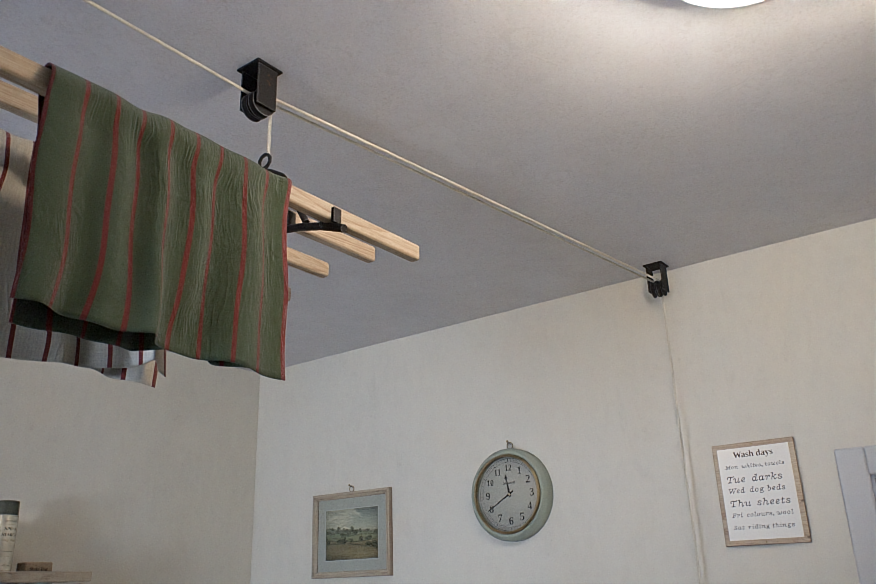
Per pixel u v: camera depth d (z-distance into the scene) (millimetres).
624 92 1614
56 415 2801
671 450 2381
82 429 2864
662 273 2454
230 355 1050
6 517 2440
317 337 3097
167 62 1484
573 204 2080
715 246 2365
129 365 1185
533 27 1419
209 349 1044
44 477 2719
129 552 2897
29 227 882
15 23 1373
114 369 1249
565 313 2719
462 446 2829
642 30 1435
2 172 1108
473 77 1553
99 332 969
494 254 2377
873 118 1730
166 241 1023
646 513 2377
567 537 2506
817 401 2177
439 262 2423
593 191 2015
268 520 3308
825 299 2232
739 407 2296
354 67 1513
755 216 2178
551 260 2432
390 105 1635
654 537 2345
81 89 971
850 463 2075
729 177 1965
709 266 2458
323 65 1505
